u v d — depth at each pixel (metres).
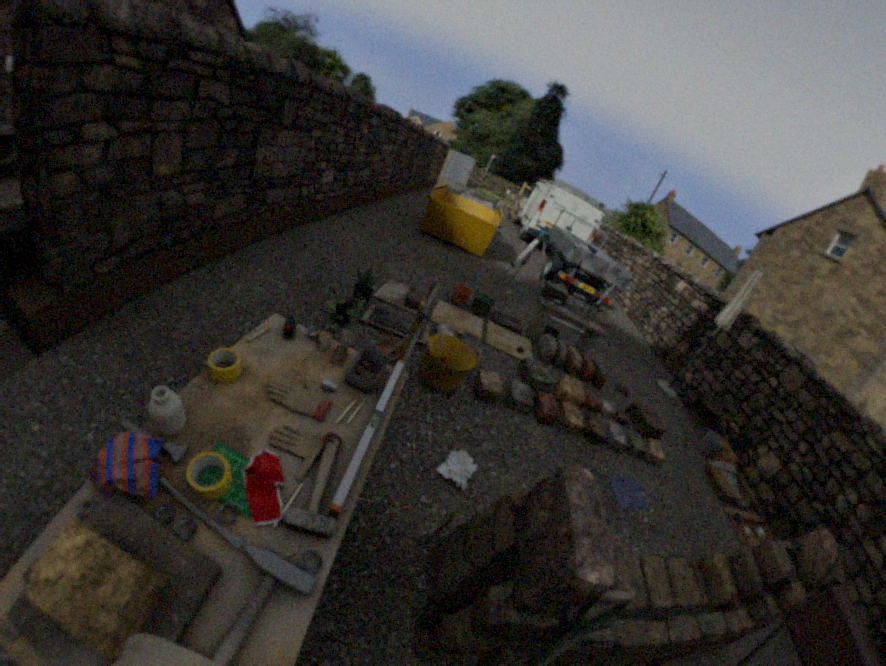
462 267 4.689
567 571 0.494
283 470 0.655
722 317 3.353
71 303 1.076
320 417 0.814
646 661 0.879
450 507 1.494
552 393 2.790
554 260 5.901
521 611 0.531
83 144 0.831
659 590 1.017
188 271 2.073
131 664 0.182
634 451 2.403
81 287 1.124
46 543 0.236
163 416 0.531
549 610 0.525
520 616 0.549
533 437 2.194
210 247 2.236
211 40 1.205
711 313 4.375
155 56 0.933
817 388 2.168
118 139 1.015
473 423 2.088
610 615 0.512
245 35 4.596
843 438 1.667
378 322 2.539
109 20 0.565
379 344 2.200
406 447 1.714
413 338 1.683
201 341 1.641
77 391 0.954
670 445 2.844
